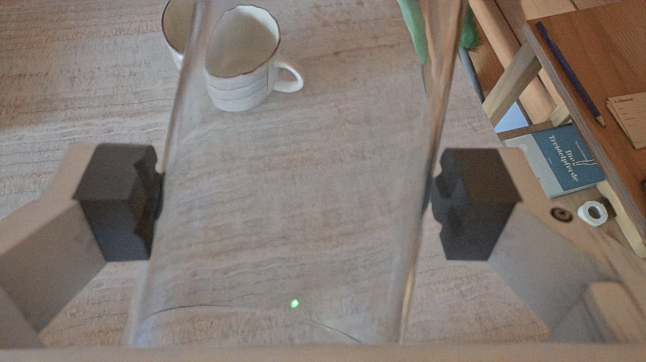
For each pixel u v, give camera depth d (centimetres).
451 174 9.2
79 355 5.1
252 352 5.2
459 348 5.3
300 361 5.1
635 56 62.9
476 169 8.7
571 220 7.8
